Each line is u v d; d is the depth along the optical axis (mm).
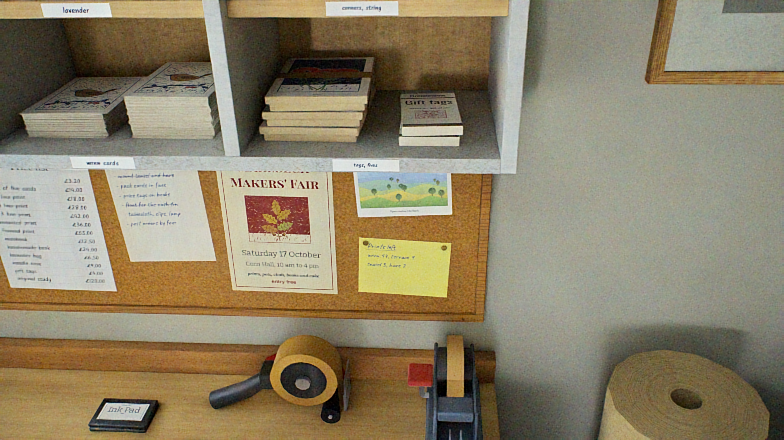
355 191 1030
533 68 935
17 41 838
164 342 1217
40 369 1234
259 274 1115
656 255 1066
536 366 1192
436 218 1045
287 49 937
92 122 805
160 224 1083
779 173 986
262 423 1106
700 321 1122
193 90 798
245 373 1210
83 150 778
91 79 918
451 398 1003
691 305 1108
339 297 1130
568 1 889
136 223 1085
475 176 1005
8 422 1119
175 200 1059
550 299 1121
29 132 814
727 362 1160
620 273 1087
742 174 990
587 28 904
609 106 954
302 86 791
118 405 1127
